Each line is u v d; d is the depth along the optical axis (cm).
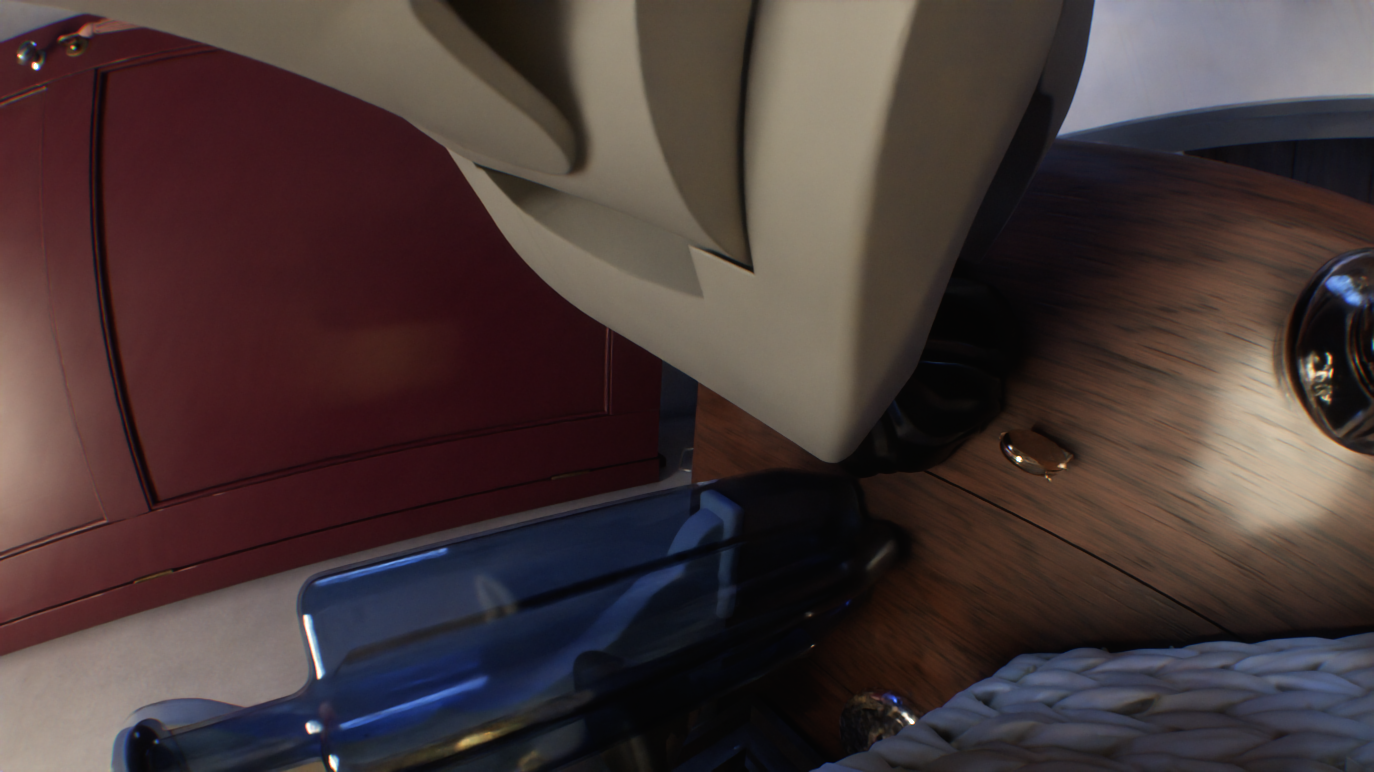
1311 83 9.0
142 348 31.7
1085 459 16.0
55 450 26.3
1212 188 10.2
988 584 20.3
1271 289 9.7
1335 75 7.9
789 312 5.2
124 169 21.6
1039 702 14.1
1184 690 11.5
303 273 42.4
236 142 29.8
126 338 29.8
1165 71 13.8
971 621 21.3
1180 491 13.5
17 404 20.7
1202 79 12.7
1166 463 13.7
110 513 33.5
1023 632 19.4
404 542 64.1
